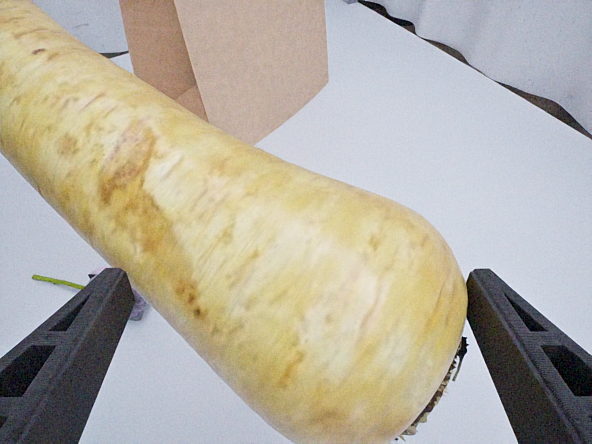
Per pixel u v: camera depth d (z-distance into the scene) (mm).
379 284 72
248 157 94
